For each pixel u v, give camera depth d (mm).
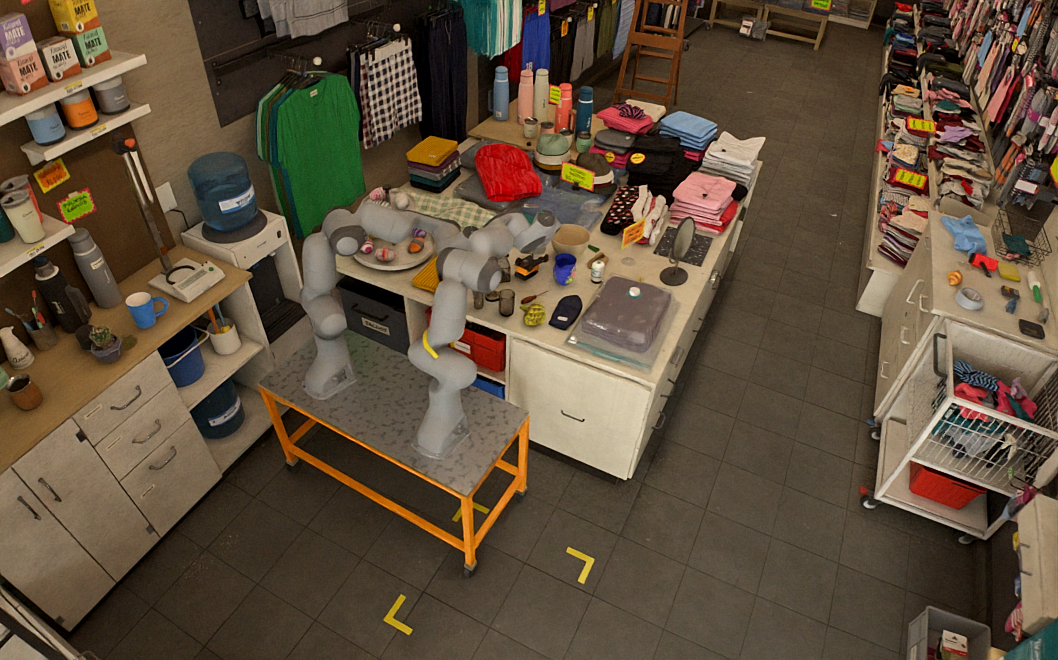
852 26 9122
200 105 2389
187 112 2346
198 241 2457
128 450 2103
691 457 2912
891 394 2912
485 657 2204
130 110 1986
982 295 2643
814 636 2285
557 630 2289
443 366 1951
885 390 2973
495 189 2984
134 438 2113
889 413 2908
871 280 3635
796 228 4491
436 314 1882
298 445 2876
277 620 2262
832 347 3529
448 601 2357
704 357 3426
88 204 2087
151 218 2185
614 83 6527
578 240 2832
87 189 2064
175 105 2285
